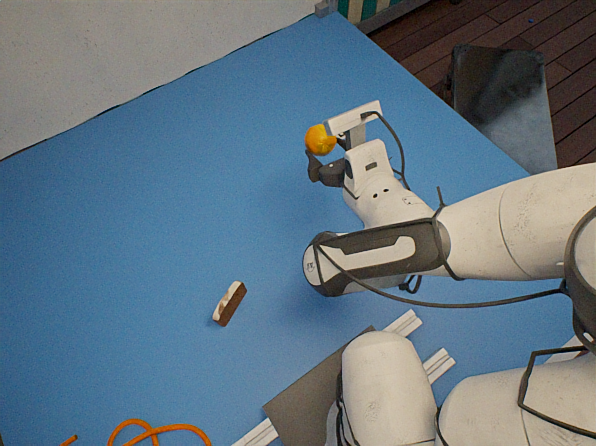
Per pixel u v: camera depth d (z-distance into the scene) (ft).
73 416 2.665
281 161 3.609
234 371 2.770
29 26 3.018
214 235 3.273
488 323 2.880
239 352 2.829
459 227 1.338
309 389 2.564
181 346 2.860
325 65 4.180
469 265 1.334
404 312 2.933
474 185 3.435
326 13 4.530
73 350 2.867
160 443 2.576
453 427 1.101
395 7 6.766
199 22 3.807
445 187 3.433
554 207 1.103
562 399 0.900
